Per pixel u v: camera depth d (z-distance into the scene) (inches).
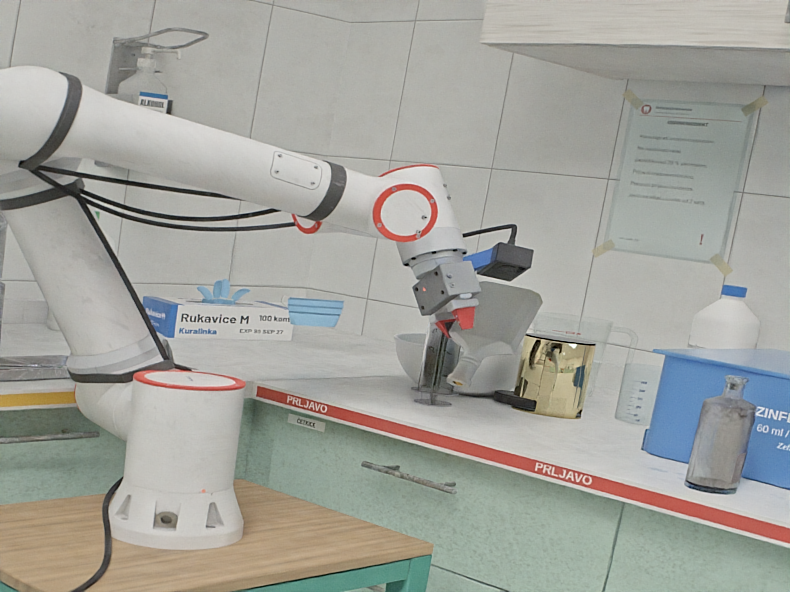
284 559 51.62
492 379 69.18
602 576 55.81
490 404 68.44
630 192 78.31
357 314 95.26
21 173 47.92
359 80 92.31
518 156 83.73
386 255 92.61
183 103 84.10
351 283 95.29
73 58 76.62
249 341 83.73
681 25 59.84
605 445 60.02
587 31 63.39
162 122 45.96
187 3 81.22
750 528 49.00
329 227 56.12
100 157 45.66
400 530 63.48
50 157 48.22
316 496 67.20
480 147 85.71
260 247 93.70
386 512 63.96
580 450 57.94
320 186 50.36
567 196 81.60
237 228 56.37
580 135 80.31
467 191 86.94
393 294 92.62
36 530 51.21
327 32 90.92
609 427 65.47
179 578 47.46
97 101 44.29
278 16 87.14
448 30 86.22
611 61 69.10
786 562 49.95
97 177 48.63
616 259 79.82
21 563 46.72
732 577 51.63
